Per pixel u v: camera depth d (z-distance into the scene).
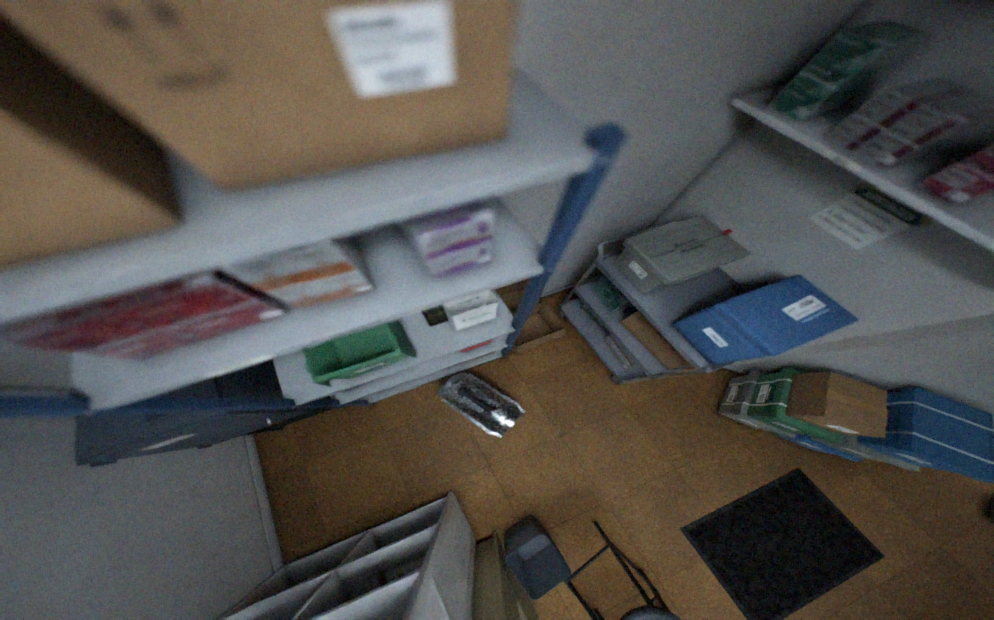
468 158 0.344
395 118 0.295
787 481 1.681
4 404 0.421
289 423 1.730
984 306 0.810
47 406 0.461
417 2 0.218
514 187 0.353
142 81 0.215
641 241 1.176
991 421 1.247
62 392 1.077
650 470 1.709
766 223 1.162
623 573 1.496
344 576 1.140
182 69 0.215
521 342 2.067
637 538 1.562
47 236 0.256
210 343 0.565
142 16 0.186
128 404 0.568
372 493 1.652
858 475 1.701
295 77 0.239
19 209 0.230
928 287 0.881
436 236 0.487
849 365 1.415
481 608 1.021
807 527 1.583
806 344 1.263
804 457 1.743
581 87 0.670
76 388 0.525
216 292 0.456
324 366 1.003
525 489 1.664
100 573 0.924
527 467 1.714
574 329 2.121
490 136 0.348
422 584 0.811
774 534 1.568
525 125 0.374
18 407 0.432
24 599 0.777
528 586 1.308
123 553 0.996
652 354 1.526
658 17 0.584
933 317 0.903
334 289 0.568
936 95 0.644
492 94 0.301
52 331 0.403
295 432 1.797
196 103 0.236
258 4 0.196
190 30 0.198
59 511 0.916
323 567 1.436
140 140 0.309
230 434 1.275
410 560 1.155
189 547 1.179
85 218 0.254
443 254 0.549
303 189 0.319
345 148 0.309
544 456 1.741
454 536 1.283
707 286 1.324
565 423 1.826
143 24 0.189
